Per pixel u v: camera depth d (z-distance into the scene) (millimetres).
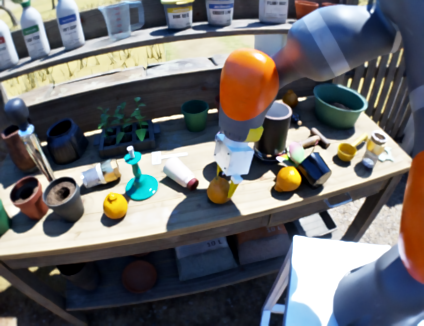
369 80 1442
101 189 772
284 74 582
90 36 810
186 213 703
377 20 393
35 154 620
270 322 1188
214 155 684
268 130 746
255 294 1319
